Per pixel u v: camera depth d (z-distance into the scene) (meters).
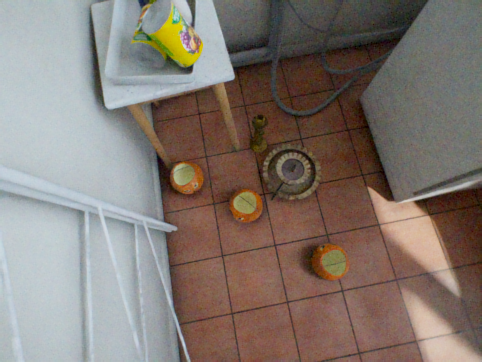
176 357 0.812
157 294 0.756
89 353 0.422
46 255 0.372
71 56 0.539
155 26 0.466
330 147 1.012
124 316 0.551
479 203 0.945
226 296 0.882
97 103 0.613
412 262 0.898
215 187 0.981
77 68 0.553
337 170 0.988
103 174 0.577
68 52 0.530
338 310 0.864
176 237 0.936
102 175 0.572
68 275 0.408
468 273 0.885
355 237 0.923
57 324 0.368
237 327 0.858
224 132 1.038
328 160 0.999
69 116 0.492
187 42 0.505
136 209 0.722
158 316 0.732
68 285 0.404
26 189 0.327
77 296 0.420
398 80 0.790
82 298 0.431
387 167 0.931
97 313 0.462
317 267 0.828
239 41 0.984
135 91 0.573
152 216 0.839
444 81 0.631
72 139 0.487
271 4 0.860
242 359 0.834
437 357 0.824
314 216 0.945
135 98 0.571
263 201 0.963
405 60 0.745
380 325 0.850
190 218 0.953
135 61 0.590
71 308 0.401
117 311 0.528
